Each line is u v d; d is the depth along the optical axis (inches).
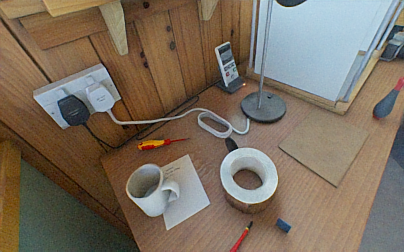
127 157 19.18
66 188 18.89
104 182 22.03
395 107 19.56
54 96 13.81
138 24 17.18
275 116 20.08
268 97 22.47
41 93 13.21
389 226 35.70
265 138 18.69
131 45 17.54
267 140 18.47
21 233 10.11
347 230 12.02
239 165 15.73
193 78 25.53
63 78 14.72
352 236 11.75
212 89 26.86
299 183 14.76
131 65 18.37
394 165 44.62
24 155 15.06
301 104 21.87
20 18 11.49
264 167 13.98
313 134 18.07
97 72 15.25
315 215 12.91
